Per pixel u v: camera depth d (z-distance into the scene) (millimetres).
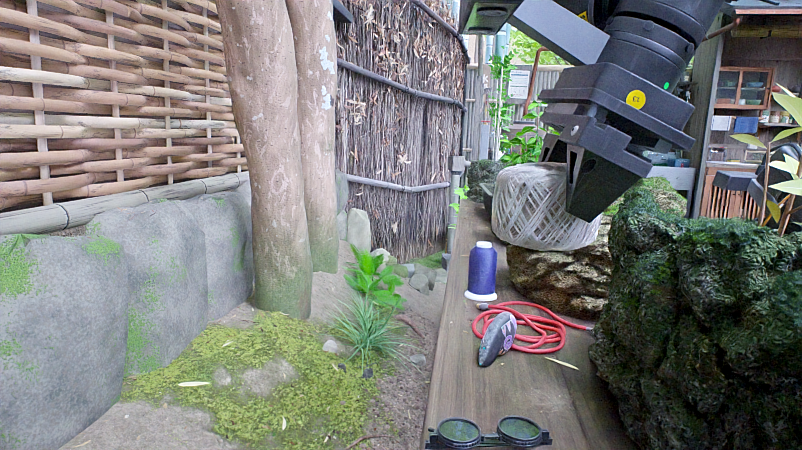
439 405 686
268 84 1453
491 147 5922
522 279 1112
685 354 501
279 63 1440
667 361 523
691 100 5401
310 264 1783
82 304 1055
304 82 2051
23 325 962
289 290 1736
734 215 5131
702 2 306
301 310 1779
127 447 1073
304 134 2094
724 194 5113
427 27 3926
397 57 3667
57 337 1005
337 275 2301
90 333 1071
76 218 1216
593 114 298
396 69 3708
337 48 3326
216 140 1912
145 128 1533
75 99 1261
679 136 299
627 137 283
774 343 413
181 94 1664
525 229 337
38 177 1196
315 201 2152
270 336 1595
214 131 1971
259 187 1605
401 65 3716
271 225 1652
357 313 2093
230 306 1718
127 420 1128
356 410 1547
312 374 1550
